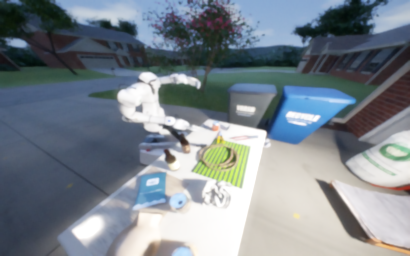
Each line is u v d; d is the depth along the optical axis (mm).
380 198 996
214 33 3196
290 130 1640
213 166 681
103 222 443
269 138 1922
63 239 401
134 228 346
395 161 1034
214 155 762
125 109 732
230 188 539
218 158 738
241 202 508
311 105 1291
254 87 1652
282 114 1515
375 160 1164
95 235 410
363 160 1255
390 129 1627
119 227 430
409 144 1012
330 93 1329
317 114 1333
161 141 1436
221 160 723
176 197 406
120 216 461
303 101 1295
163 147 1286
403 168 995
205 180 603
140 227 350
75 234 412
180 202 392
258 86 1722
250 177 619
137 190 555
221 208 487
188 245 307
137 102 674
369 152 1242
